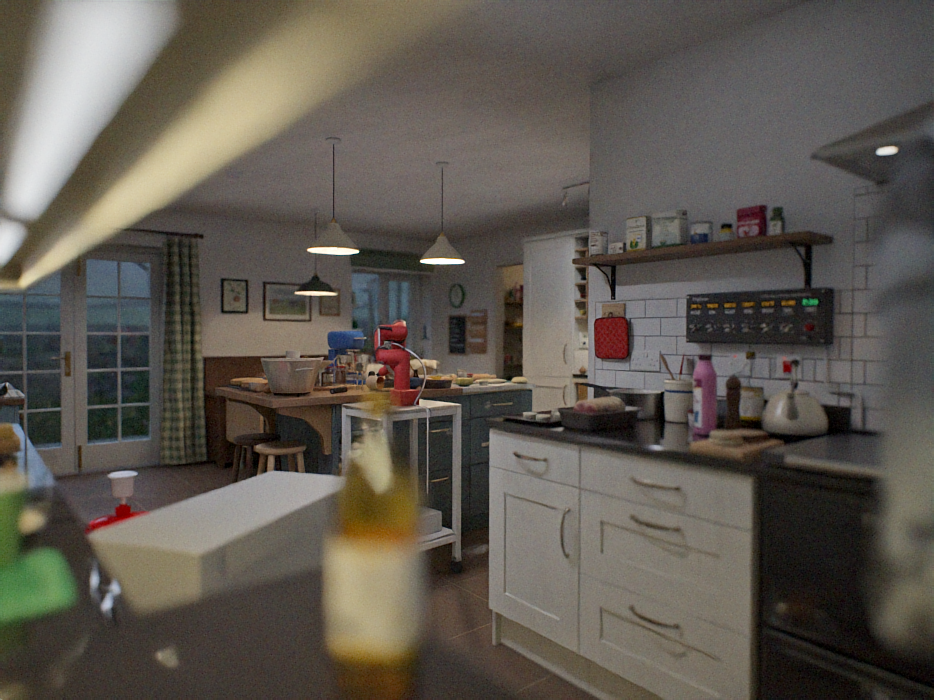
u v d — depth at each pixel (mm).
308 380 3245
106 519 2312
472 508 3909
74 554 942
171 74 358
